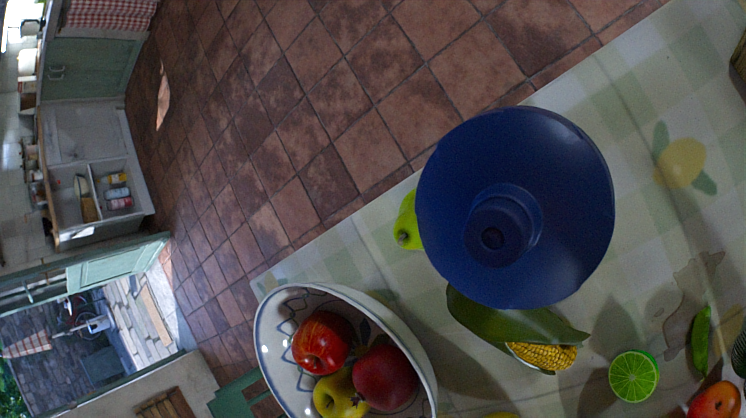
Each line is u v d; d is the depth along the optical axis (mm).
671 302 219
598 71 232
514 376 318
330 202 1424
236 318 2057
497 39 940
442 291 351
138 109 2466
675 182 209
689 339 207
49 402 4140
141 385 2059
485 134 98
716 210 187
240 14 1557
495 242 80
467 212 102
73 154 2071
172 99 2076
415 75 1116
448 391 367
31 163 1979
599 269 258
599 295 260
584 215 84
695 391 199
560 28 826
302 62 1379
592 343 267
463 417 361
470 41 987
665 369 222
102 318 4521
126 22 1932
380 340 401
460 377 355
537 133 89
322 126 1380
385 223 377
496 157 95
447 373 364
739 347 167
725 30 150
